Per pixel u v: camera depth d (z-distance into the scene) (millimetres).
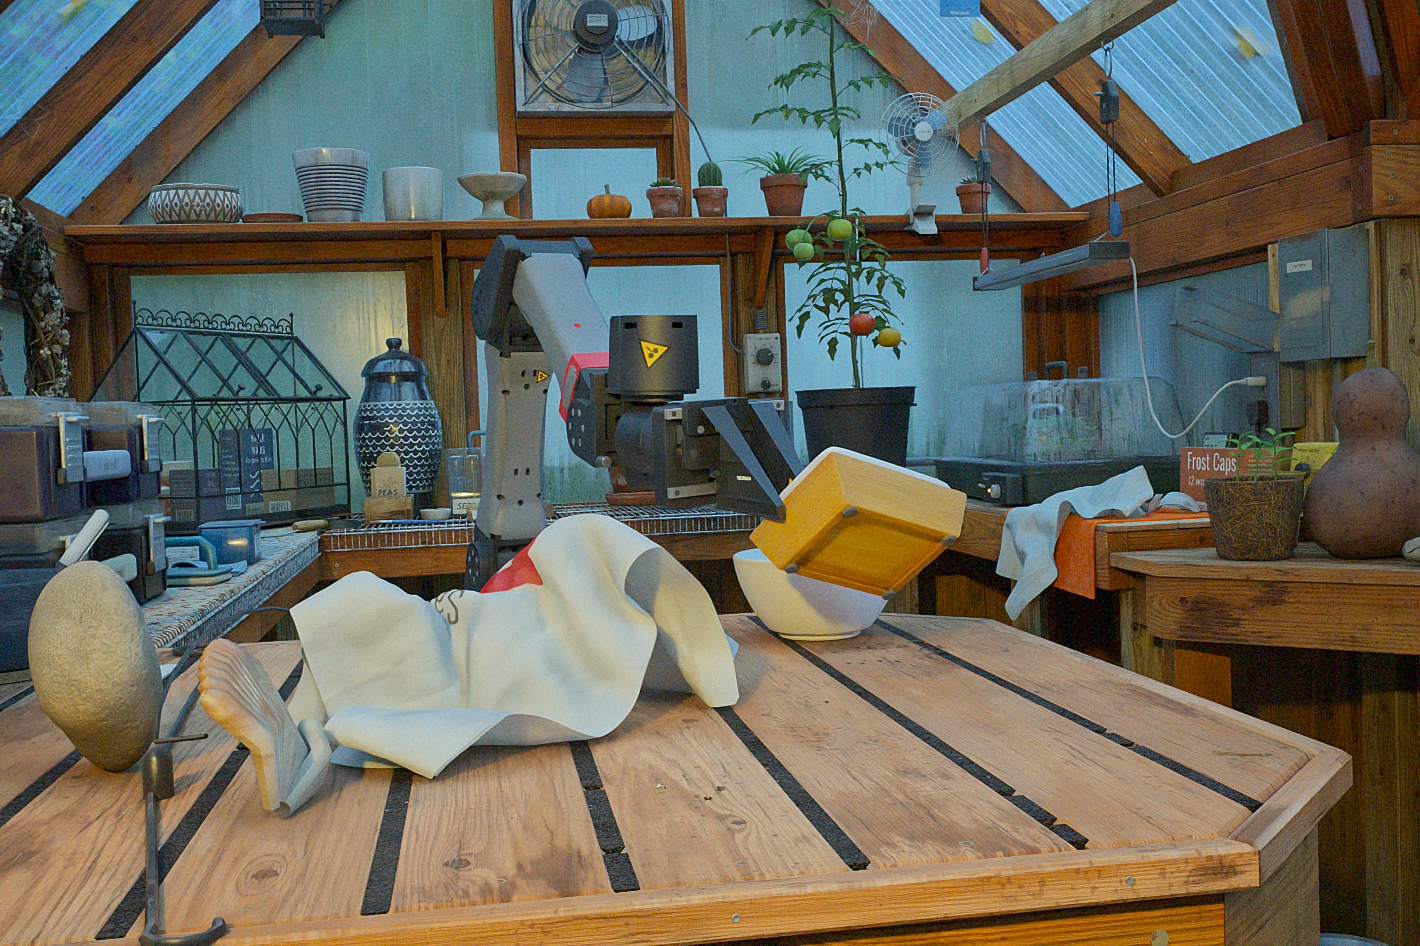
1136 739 762
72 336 3027
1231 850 574
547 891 549
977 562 3513
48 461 1272
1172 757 721
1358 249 2224
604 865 580
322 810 681
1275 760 707
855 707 871
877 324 3109
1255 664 2796
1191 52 2620
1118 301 3273
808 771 720
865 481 935
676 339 1071
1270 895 649
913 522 949
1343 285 2221
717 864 576
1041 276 2845
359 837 634
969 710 850
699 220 3095
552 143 3270
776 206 3184
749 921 540
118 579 738
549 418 3307
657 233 3195
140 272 3129
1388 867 2265
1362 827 2475
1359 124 2223
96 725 723
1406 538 1879
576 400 1155
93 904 555
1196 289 2398
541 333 1252
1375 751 2286
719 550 2835
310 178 2989
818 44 3386
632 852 596
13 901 562
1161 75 2727
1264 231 2539
